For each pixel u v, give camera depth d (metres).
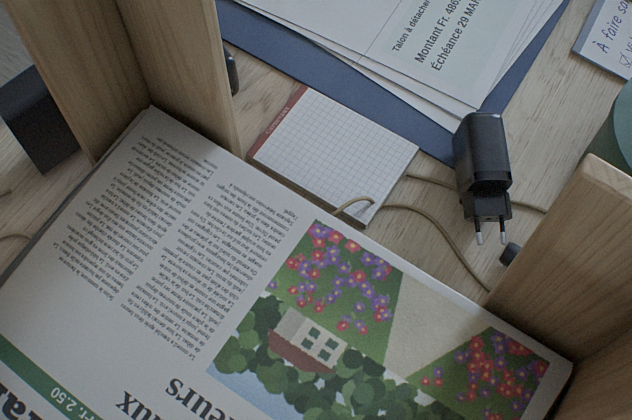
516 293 0.384
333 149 0.510
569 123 0.533
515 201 0.500
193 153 0.447
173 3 0.349
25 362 0.387
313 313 0.404
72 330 0.396
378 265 0.417
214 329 0.399
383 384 0.387
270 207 0.432
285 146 0.511
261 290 0.409
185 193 0.435
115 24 0.395
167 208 0.431
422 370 0.391
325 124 0.519
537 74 0.552
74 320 0.399
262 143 0.513
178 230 0.425
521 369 0.391
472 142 0.466
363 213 0.487
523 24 0.568
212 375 0.388
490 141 0.466
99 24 0.382
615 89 0.548
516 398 0.384
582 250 0.308
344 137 0.514
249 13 0.571
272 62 0.549
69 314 0.400
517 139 0.526
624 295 0.316
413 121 0.528
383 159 0.506
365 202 0.491
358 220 0.485
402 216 0.498
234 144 0.469
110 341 0.394
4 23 1.503
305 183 0.498
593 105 0.541
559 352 0.413
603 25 0.572
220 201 0.433
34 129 0.459
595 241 0.296
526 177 0.512
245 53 0.556
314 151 0.509
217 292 0.408
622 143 0.419
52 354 0.390
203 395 0.383
